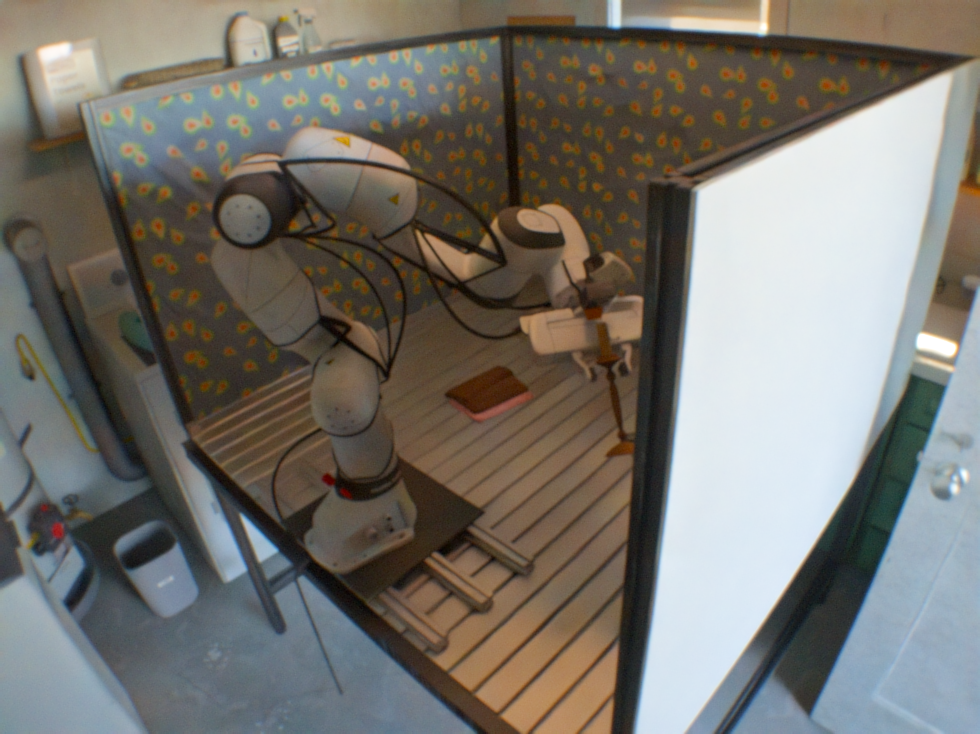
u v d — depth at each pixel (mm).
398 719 1775
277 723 1762
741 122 1603
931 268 1296
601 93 1851
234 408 1684
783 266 518
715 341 455
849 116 554
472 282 1036
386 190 896
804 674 1808
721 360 476
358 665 1936
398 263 1983
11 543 1301
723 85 1592
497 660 1020
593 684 972
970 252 1903
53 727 1371
